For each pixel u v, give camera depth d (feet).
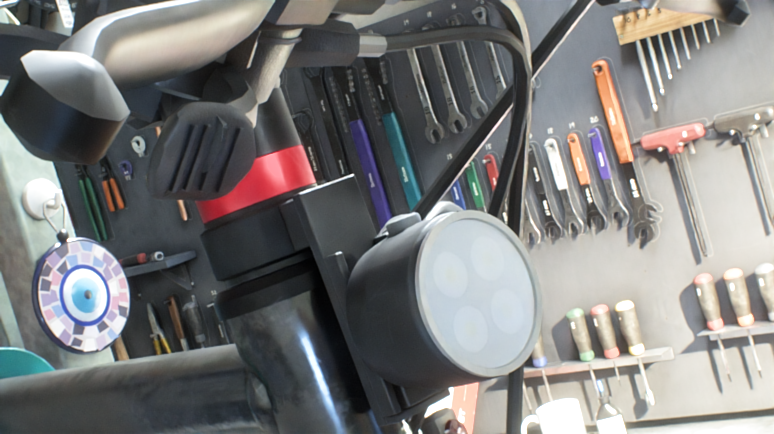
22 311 3.146
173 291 11.812
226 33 0.697
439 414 3.947
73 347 3.055
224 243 1.376
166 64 0.642
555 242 9.436
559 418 9.205
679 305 8.987
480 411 10.151
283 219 1.365
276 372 1.379
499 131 9.498
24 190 3.086
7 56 0.957
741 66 8.371
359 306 1.263
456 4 9.469
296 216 1.348
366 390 1.335
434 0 9.648
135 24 0.596
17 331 3.241
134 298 12.049
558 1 9.002
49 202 3.093
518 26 1.204
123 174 11.778
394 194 10.162
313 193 1.337
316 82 10.296
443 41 1.131
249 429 1.448
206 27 0.667
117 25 0.580
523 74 1.244
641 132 8.865
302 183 1.393
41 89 0.512
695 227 8.719
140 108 0.990
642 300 9.140
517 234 1.396
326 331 1.362
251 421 1.435
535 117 9.304
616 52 8.840
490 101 9.486
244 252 1.367
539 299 1.292
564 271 9.446
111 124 0.523
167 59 0.639
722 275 8.759
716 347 8.899
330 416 1.370
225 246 1.376
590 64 8.969
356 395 1.375
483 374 1.228
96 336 3.103
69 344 3.049
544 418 9.251
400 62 9.859
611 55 8.866
